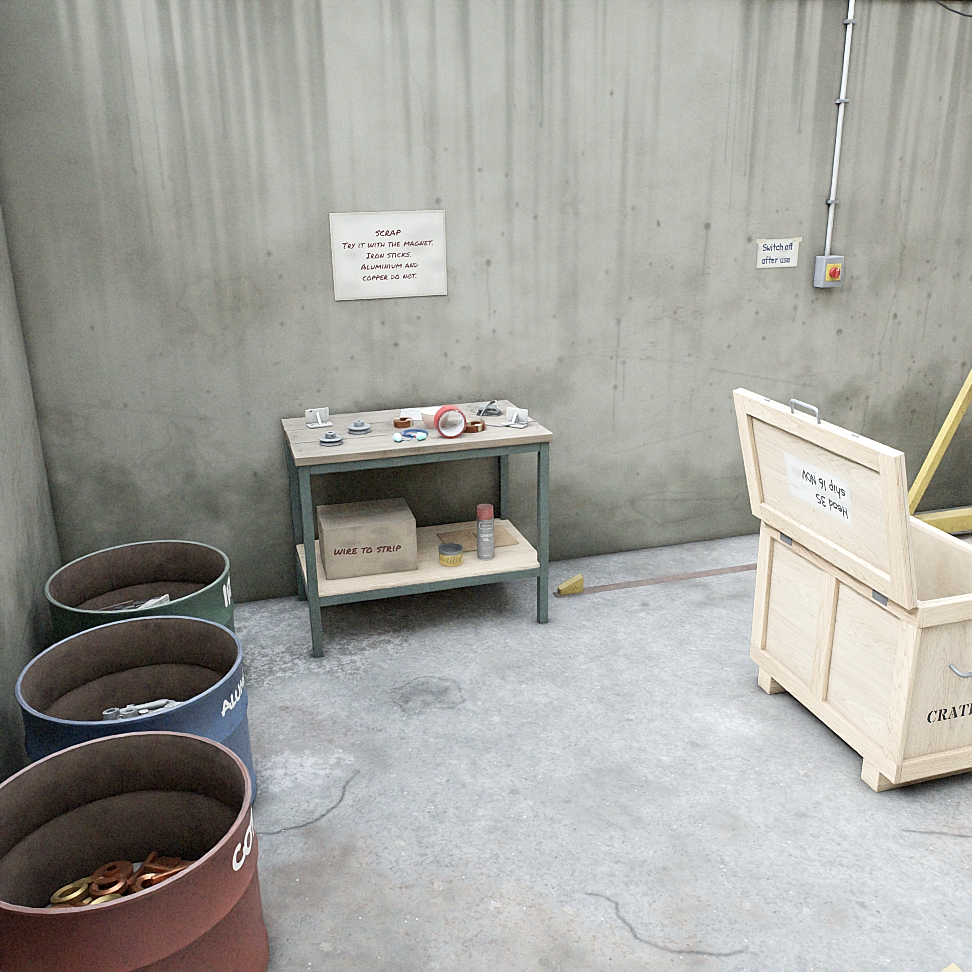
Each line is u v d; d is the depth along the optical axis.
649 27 3.622
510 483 4.039
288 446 3.657
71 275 3.316
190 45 3.205
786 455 2.750
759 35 3.754
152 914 1.743
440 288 3.694
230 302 3.493
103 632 2.718
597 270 3.860
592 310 3.906
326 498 3.827
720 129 3.826
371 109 3.429
